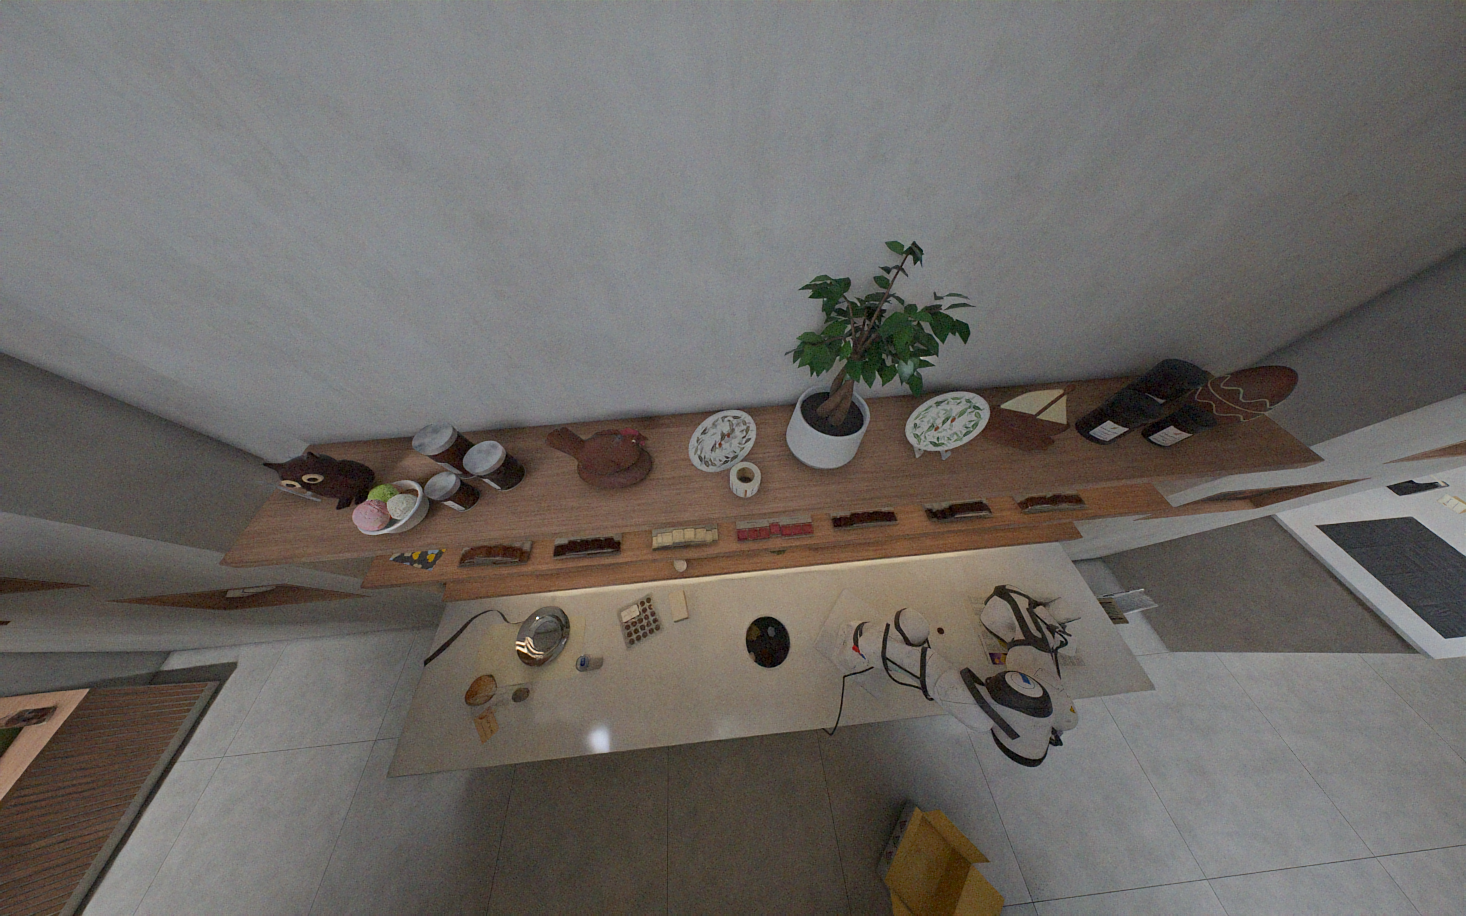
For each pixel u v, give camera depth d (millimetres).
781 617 1419
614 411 859
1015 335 757
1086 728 1874
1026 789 1744
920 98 405
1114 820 1674
